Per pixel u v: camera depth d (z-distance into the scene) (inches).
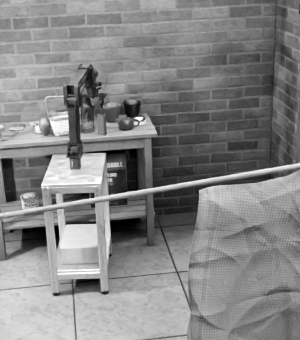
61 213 149.28
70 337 123.60
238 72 163.77
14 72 155.99
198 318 20.22
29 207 156.39
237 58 162.38
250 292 20.51
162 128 166.23
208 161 171.31
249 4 158.12
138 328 125.58
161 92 162.90
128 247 157.73
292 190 19.18
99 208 130.64
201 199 18.99
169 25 157.11
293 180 19.30
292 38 149.52
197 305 20.14
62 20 153.17
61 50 155.67
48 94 158.96
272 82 165.93
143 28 156.49
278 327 21.14
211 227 19.20
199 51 160.43
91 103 158.92
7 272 148.22
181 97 163.95
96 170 135.03
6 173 164.69
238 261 20.01
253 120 168.95
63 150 146.41
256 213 19.22
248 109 167.67
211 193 19.15
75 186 128.65
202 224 19.09
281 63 158.59
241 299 20.55
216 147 170.17
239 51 161.84
